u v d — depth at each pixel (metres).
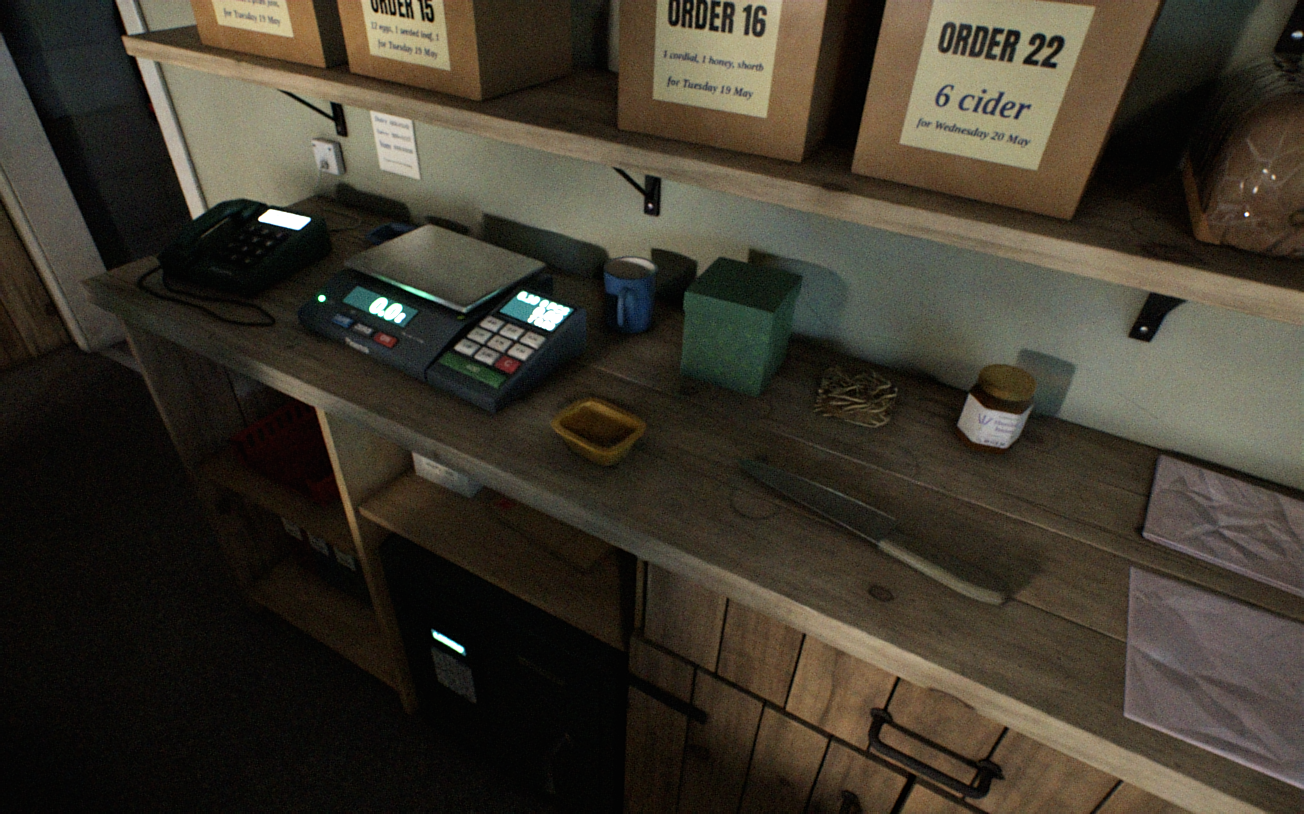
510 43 0.947
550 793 1.330
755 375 1.023
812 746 0.888
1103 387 0.976
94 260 2.612
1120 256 0.634
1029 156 0.676
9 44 2.476
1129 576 0.802
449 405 1.008
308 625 1.687
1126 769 0.654
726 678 0.910
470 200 1.377
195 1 1.106
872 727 0.780
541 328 1.048
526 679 1.253
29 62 2.537
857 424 1.001
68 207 2.489
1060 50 0.625
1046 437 0.991
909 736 0.794
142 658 1.722
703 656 0.911
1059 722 0.665
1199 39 0.752
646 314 1.154
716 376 1.055
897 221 0.715
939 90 0.688
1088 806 0.714
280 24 1.050
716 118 0.805
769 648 0.837
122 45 2.754
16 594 1.855
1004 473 0.930
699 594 0.851
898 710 0.782
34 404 2.466
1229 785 0.622
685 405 1.025
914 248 1.007
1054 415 1.029
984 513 0.872
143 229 3.041
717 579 0.804
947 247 0.985
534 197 1.296
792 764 0.930
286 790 1.494
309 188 1.598
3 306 2.544
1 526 2.033
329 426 1.134
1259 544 0.834
